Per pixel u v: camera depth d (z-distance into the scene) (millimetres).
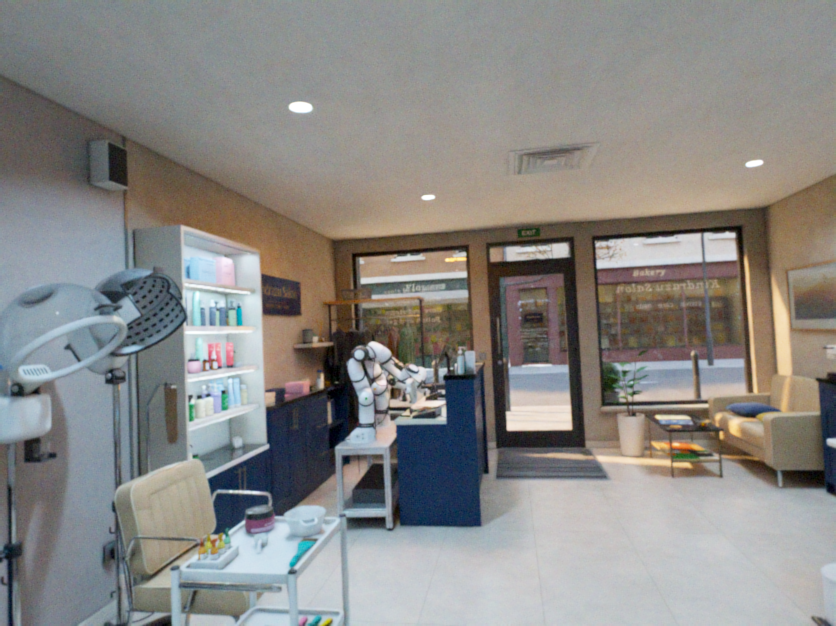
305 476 4486
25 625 2235
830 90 2791
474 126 3060
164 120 2783
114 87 2404
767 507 3835
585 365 5980
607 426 5920
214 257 3779
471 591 2802
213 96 2536
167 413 2284
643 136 3352
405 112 2822
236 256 3893
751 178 4486
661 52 2316
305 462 4501
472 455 3733
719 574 2863
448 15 1973
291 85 2462
